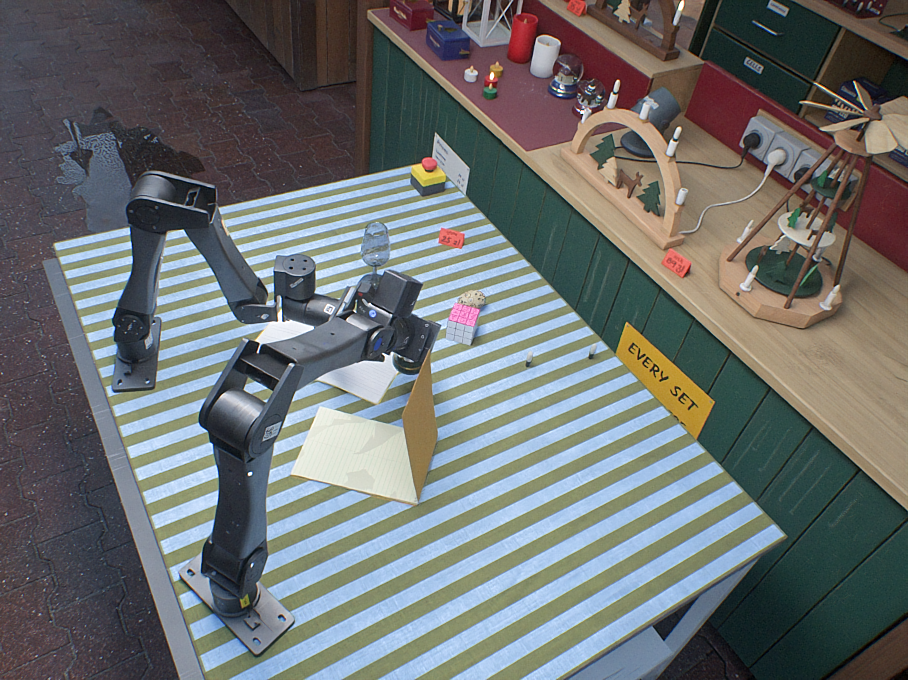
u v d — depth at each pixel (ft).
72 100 11.081
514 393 4.847
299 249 5.593
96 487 6.676
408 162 8.370
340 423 4.464
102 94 11.300
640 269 5.618
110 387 4.474
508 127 6.510
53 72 11.561
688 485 4.502
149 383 4.489
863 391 4.726
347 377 4.716
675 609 3.971
